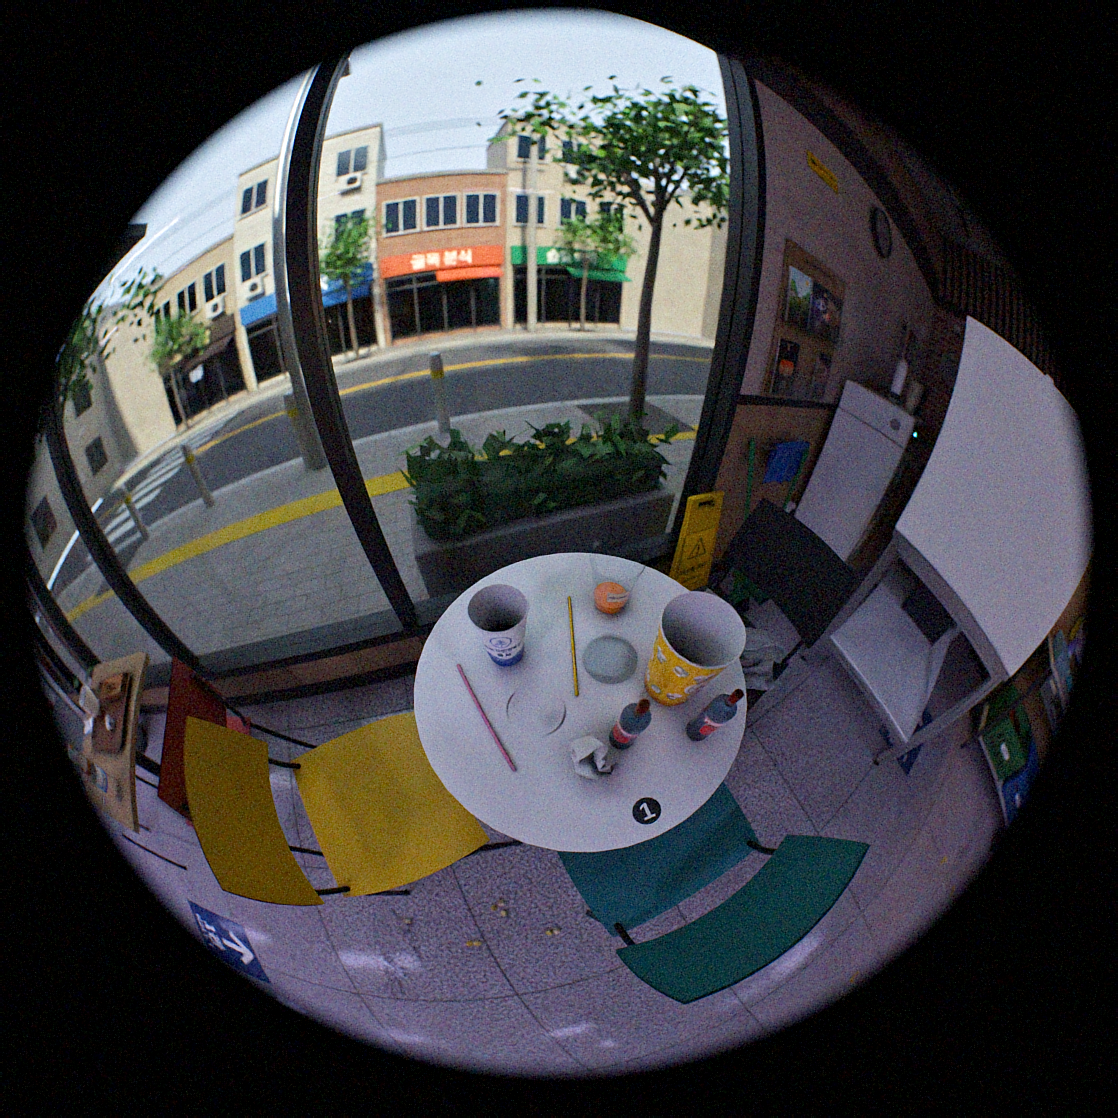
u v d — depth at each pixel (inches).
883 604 46.99
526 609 19.55
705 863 17.04
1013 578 10.30
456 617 24.40
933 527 23.18
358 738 24.74
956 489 18.73
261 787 14.48
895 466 37.20
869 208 16.50
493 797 14.91
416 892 23.11
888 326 38.51
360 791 21.15
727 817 19.94
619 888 16.23
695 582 57.12
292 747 35.19
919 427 33.53
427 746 16.88
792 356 34.87
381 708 43.58
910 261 25.33
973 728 23.35
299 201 9.17
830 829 25.18
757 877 12.23
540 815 14.25
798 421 46.08
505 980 13.56
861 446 43.32
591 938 19.70
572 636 23.24
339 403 24.31
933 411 61.91
